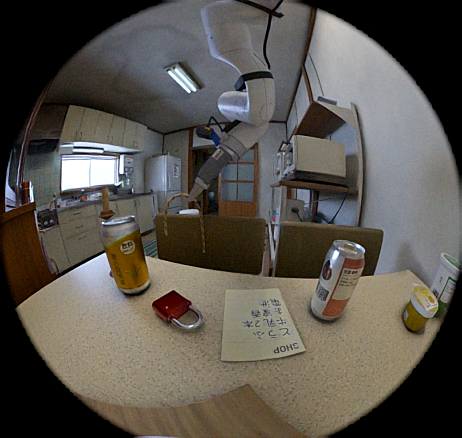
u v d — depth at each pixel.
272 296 0.218
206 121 2.865
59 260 0.793
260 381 0.082
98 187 1.734
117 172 2.189
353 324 0.124
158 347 0.114
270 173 3.077
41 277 0.110
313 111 0.563
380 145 0.321
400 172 0.240
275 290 0.233
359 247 0.139
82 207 1.187
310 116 0.631
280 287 0.242
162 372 0.082
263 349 0.123
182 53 0.704
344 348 0.093
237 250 0.406
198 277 0.273
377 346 0.066
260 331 0.151
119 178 2.259
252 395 0.059
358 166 0.494
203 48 0.677
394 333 0.062
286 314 0.175
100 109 1.193
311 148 0.545
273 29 0.335
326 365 0.081
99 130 1.237
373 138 0.355
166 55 0.669
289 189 3.031
